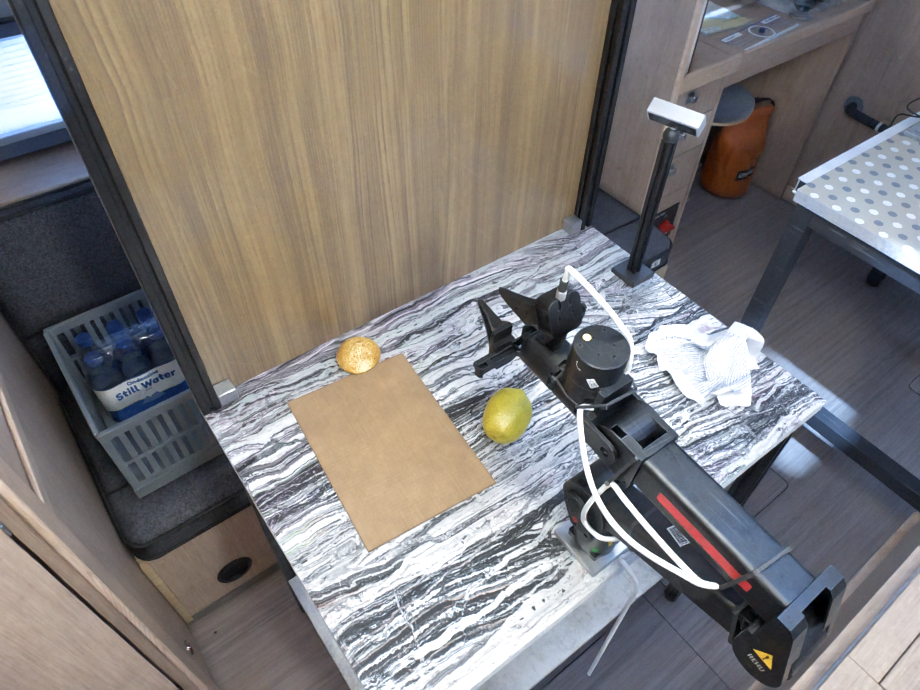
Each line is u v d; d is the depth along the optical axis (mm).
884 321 2474
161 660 1169
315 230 988
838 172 1671
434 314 1212
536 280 1281
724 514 659
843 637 1021
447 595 871
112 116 716
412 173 1036
